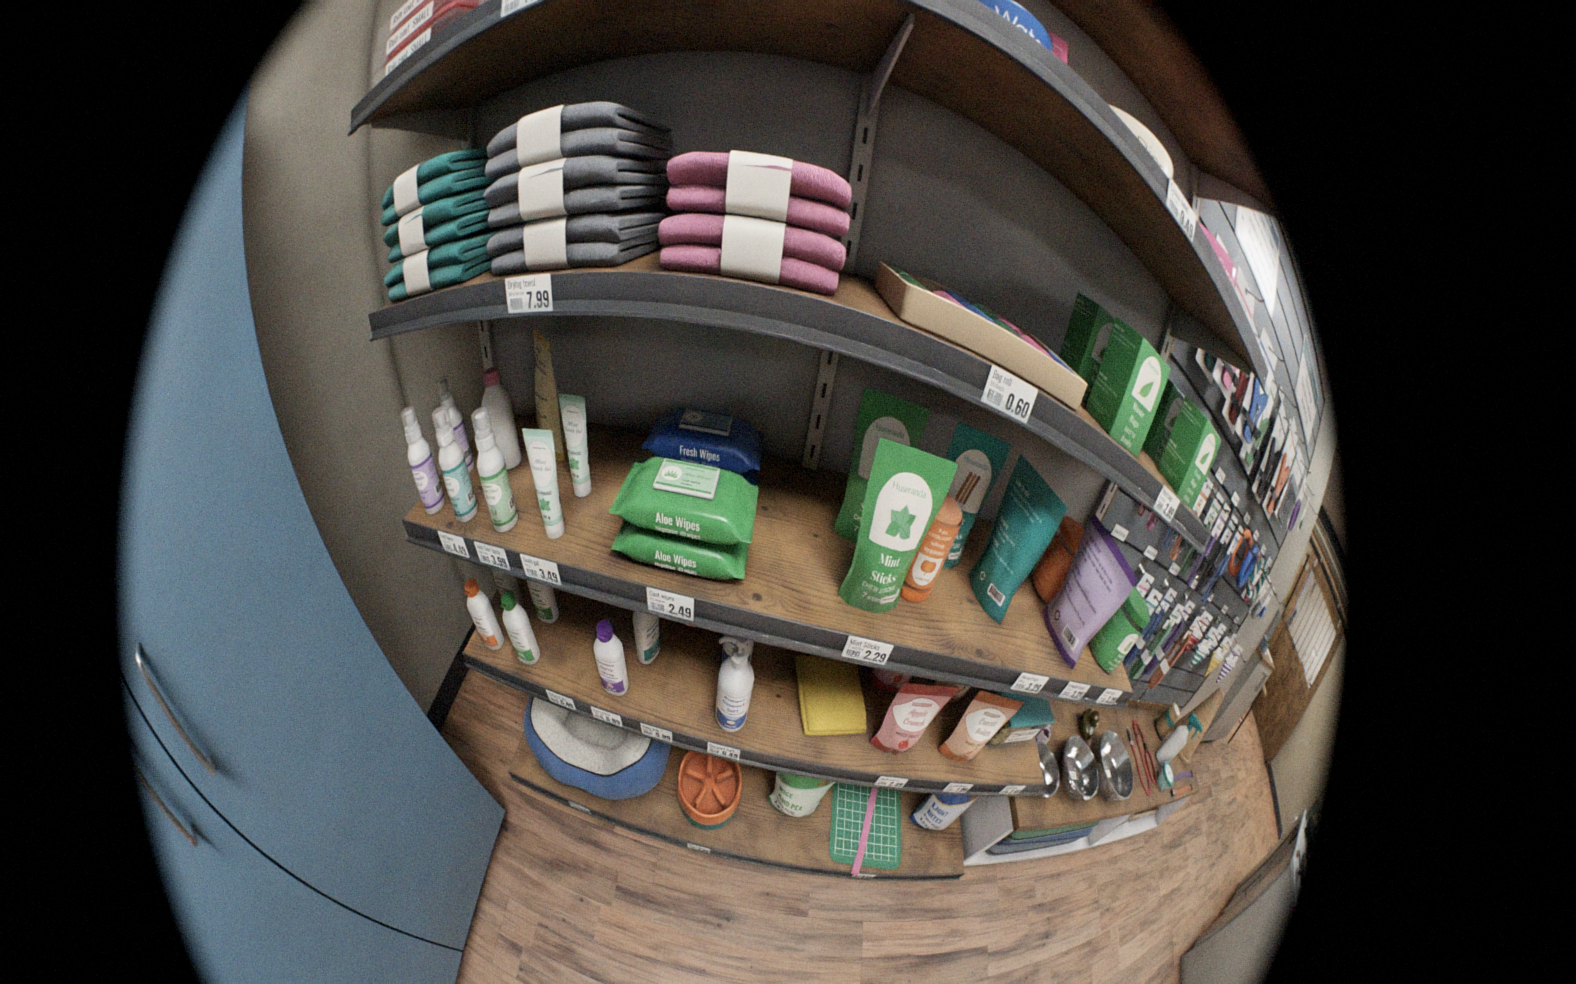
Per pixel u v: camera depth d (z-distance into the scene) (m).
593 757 0.980
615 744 1.070
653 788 1.032
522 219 0.317
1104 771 0.759
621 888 0.980
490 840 0.886
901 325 0.310
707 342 0.624
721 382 0.663
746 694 0.664
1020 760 0.720
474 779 0.817
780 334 0.334
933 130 0.351
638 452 0.691
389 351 0.712
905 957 0.891
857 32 0.221
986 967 0.829
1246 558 0.363
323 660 0.359
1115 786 0.771
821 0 0.180
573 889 0.951
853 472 0.545
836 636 0.489
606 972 0.825
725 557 0.492
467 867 0.763
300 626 0.309
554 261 0.343
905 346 0.320
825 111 0.377
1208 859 0.688
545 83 0.363
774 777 1.089
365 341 0.614
